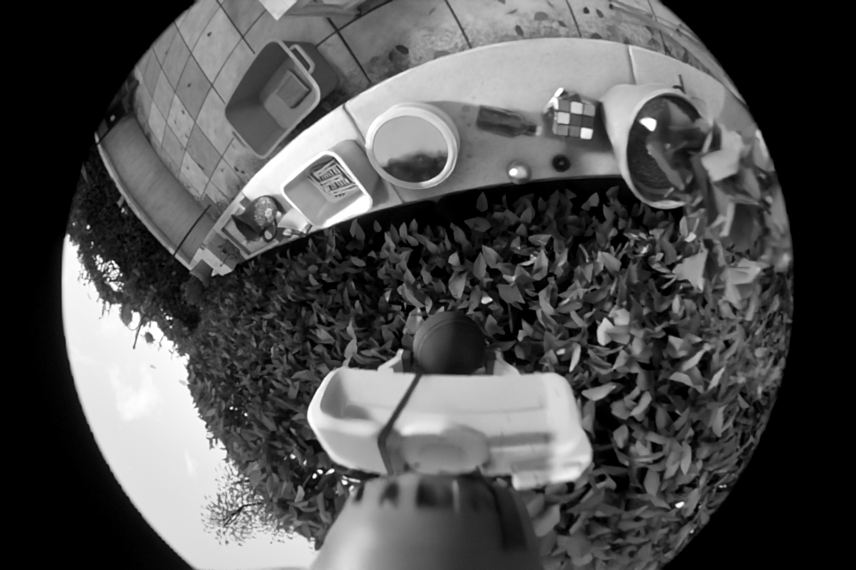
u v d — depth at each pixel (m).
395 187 0.474
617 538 0.084
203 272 1.052
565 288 0.572
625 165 0.173
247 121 0.655
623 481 0.234
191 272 0.979
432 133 0.295
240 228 0.504
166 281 1.332
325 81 0.546
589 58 0.151
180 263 1.517
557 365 0.398
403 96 0.291
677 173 0.094
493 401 0.145
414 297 0.635
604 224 0.472
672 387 0.286
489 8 0.318
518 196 0.858
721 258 0.197
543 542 0.145
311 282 0.831
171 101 0.416
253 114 0.667
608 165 0.291
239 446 0.486
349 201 0.480
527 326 0.504
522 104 0.262
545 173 0.356
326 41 0.464
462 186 0.431
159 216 1.023
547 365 0.426
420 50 0.514
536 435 0.111
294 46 0.350
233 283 1.566
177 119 0.582
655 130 0.092
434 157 0.331
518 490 0.247
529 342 0.462
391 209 1.211
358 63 0.570
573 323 0.445
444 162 0.336
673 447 0.133
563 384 0.149
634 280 0.358
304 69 0.437
